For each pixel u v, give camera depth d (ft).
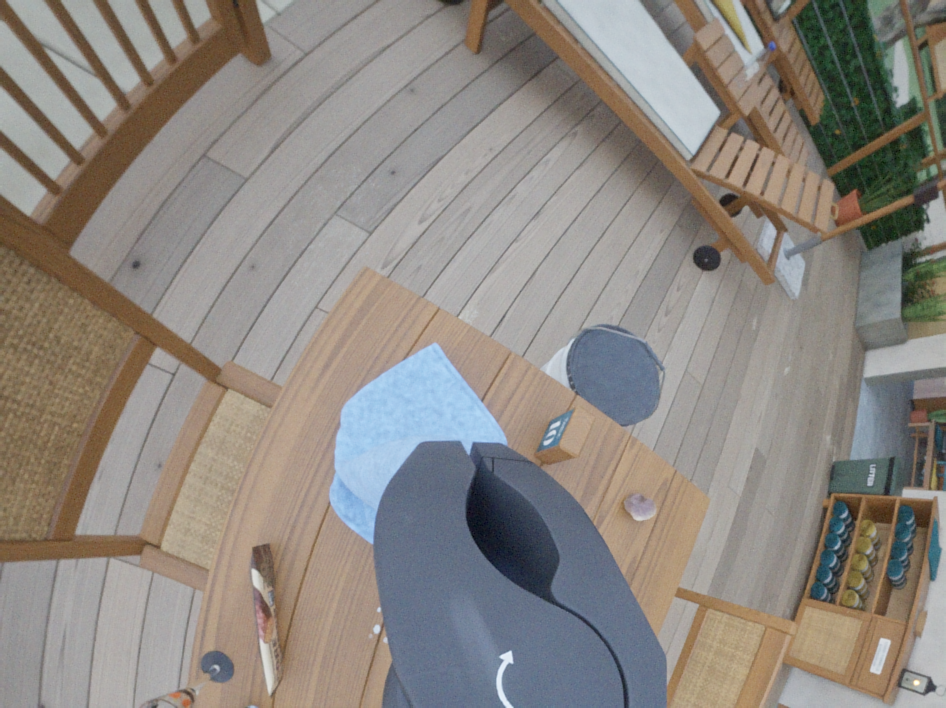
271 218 1.827
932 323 8.088
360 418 1.101
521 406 1.552
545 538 0.326
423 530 0.258
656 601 2.273
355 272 2.452
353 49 1.529
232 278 1.831
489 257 3.144
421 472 0.310
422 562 0.241
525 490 0.344
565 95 2.802
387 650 1.428
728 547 6.446
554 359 3.119
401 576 0.227
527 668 0.232
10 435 0.487
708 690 3.045
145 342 0.812
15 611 1.273
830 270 7.581
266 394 1.496
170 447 1.918
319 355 1.016
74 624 1.587
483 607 0.244
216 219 1.573
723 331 5.421
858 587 7.354
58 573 1.471
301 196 1.893
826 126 6.015
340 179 2.015
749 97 3.029
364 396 1.104
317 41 1.354
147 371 1.642
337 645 1.296
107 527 1.690
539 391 1.582
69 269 0.448
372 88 1.780
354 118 1.829
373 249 2.463
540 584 0.348
